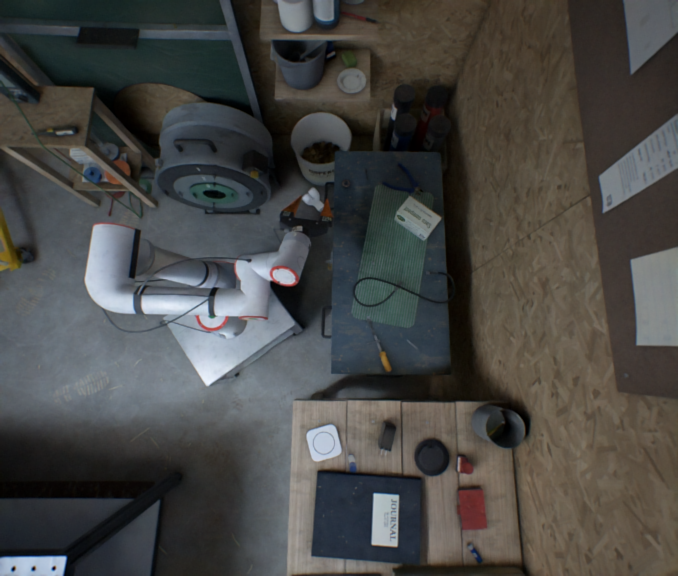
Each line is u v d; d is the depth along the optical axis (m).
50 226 2.052
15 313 1.953
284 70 1.422
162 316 1.946
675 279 0.573
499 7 1.268
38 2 1.285
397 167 1.488
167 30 1.320
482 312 1.370
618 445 0.705
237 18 1.296
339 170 1.486
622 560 0.700
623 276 0.675
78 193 1.909
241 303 1.007
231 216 2.059
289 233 1.058
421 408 1.131
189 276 1.247
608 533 0.732
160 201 2.080
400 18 1.417
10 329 1.936
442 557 1.048
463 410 1.130
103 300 0.987
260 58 1.613
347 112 1.954
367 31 1.211
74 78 1.578
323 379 1.877
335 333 1.353
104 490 1.774
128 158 1.898
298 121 2.034
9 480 1.788
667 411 0.604
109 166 1.636
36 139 1.470
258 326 1.545
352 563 1.047
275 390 1.867
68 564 1.029
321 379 1.877
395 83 1.745
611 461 0.722
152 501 1.499
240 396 1.862
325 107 1.918
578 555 0.821
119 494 1.770
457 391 1.638
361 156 1.498
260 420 1.838
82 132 1.476
